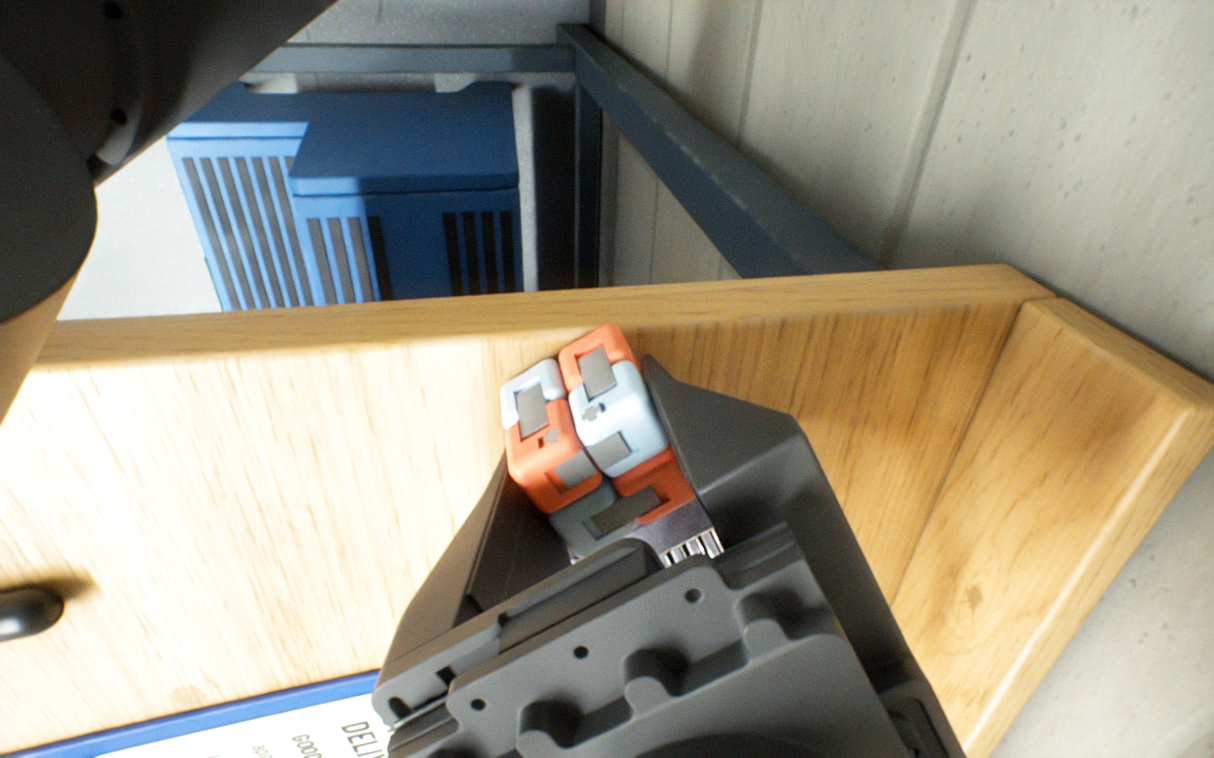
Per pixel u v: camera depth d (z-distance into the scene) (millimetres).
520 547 159
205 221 776
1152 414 174
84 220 53
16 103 57
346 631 241
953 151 262
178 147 729
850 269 277
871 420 230
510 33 919
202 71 128
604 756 104
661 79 631
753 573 99
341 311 193
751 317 198
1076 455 196
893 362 216
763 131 426
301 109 781
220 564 212
